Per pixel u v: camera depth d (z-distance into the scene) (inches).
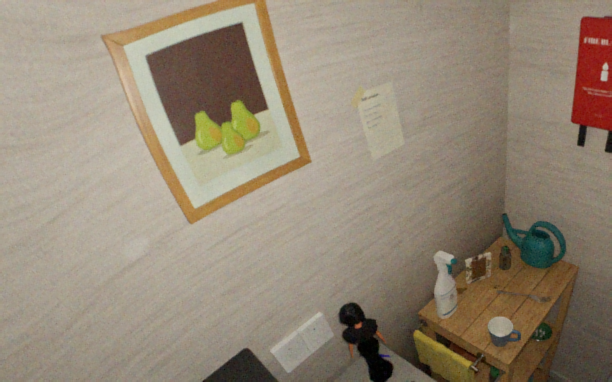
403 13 23.68
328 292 30.31
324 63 20.86
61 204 11.51
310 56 19.84
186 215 17.42
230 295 22.48
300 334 28.88
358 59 22.75
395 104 27.41
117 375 17.11
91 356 15.28
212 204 18.47
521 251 49.00
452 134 35.25
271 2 16.01
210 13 13.23
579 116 35.32
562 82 35.42
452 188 39.43
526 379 50.63
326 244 27.93
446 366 41.83
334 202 26.83
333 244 28.55
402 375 35.72
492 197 48.30
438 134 33.48
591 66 30.92
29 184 10.00
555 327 57.09
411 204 34.72
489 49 33.87
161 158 14.99
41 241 11.14
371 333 30.32
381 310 37.94
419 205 35.84
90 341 15.05
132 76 11.70
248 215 21.35
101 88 10.99
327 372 34.52
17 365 11.52
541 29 32.88
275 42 17.06
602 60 29.85
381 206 31.36
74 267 13.18
